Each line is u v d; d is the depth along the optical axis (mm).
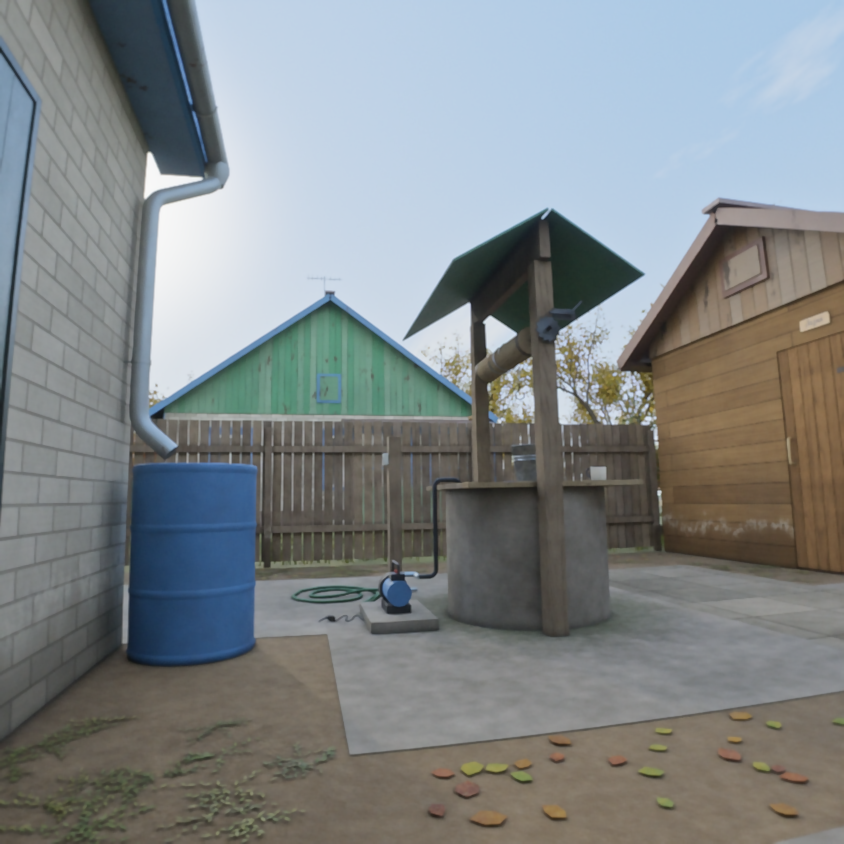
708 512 6036
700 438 6182
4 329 1636
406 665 2373
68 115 2009
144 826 1177
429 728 1708
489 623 3040
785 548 5017
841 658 2240
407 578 4975
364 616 3243
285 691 2070
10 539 1666
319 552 6090
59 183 1963
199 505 2500
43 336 1880
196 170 3344
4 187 1605
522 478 3887
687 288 6350
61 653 2023
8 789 1312
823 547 4631
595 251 3084
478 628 3026
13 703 1660
